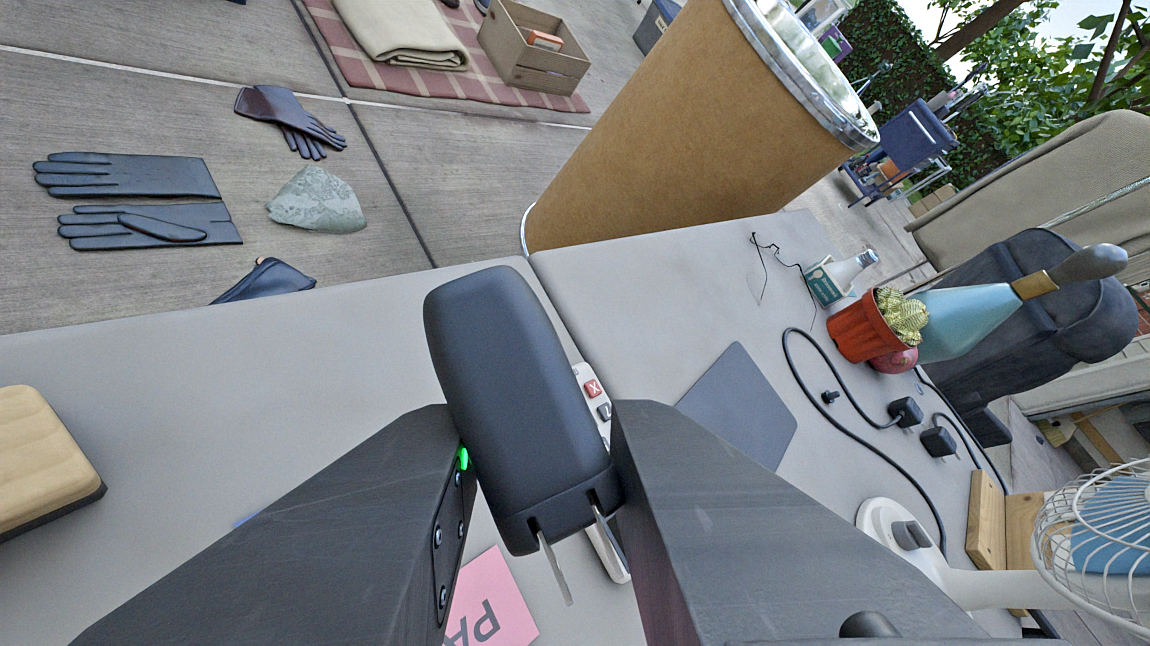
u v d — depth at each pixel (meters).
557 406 0.091
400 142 1.420
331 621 0.052
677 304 0.543
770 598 0.056
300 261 1.061
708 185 1.075
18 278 0.784
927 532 0.644
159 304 0.869
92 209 0.874
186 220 0.953
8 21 0.962
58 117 0.927
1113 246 0.713
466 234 1.402
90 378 0.220
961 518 0.733
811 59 1.037
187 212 0.961
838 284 0.797
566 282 0.446
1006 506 0.814
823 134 0.950
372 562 0.060
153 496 0.213
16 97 0.906
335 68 1.406
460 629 0.255
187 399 0.235
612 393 0.417
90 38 1.034
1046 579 0.424
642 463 0.085
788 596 0.056
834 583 0.059
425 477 0.079
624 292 0.493
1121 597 0.420
